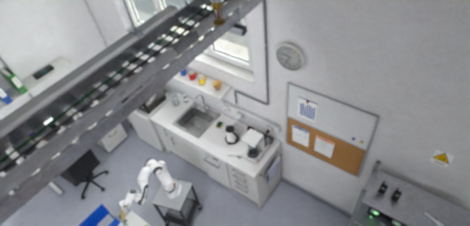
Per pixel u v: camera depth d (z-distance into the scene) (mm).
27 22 4200
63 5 4493
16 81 4089
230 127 3971
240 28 1639
